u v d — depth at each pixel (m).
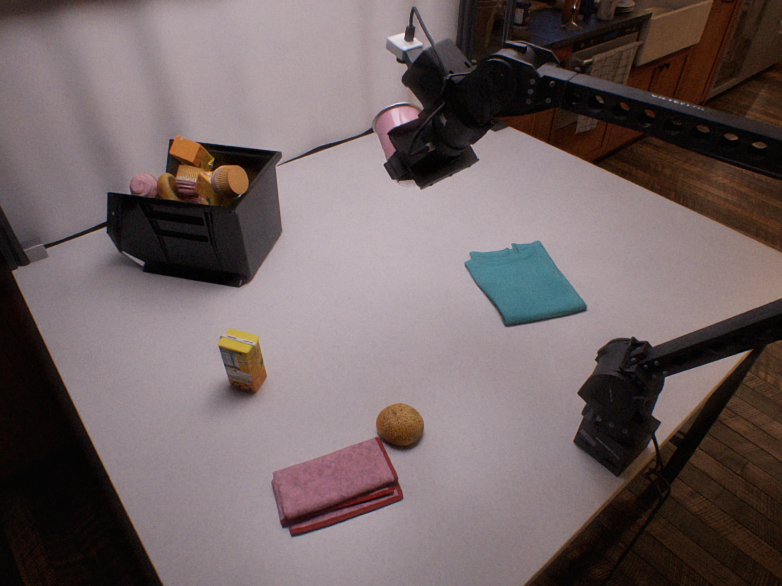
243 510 0.777
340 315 1.080
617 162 3.460
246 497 0.792
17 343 1.467
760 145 3.699
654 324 1.074
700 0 3.191
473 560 0.729
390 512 0.778
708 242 1.285
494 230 1.306
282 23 1.328
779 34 4.368
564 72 0.597
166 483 0.805
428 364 0.988
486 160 1.567
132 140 1.250
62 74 1.089
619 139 3.333
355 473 0.803
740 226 2.943
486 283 1.136
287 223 1.315
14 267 1.167
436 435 0.876
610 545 1.638
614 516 1.707
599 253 1.245
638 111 0.555
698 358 0.691
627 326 1.069
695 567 1.588
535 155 1.596
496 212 1.365
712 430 1.952
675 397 0.939
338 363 0.987
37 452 1.690
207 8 1.204
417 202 1.393
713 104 4.221
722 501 1.745
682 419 0.904
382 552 0.736
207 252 1.114
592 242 1.276
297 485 0.787
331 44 1.454
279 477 0.795
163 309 1.085
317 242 1.259
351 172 1.503
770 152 0.507
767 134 0.504
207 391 0.935
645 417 0.719
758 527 1.679
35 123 1.099
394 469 0.808
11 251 1.154
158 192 1.157
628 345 0.760
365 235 1.283
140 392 0.930
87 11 1.056
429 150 0.713
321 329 1.050
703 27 3.244
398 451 0.853
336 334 1.041
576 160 1.578
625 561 1.601
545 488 0.809
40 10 1.008
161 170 1.348
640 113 0.583
